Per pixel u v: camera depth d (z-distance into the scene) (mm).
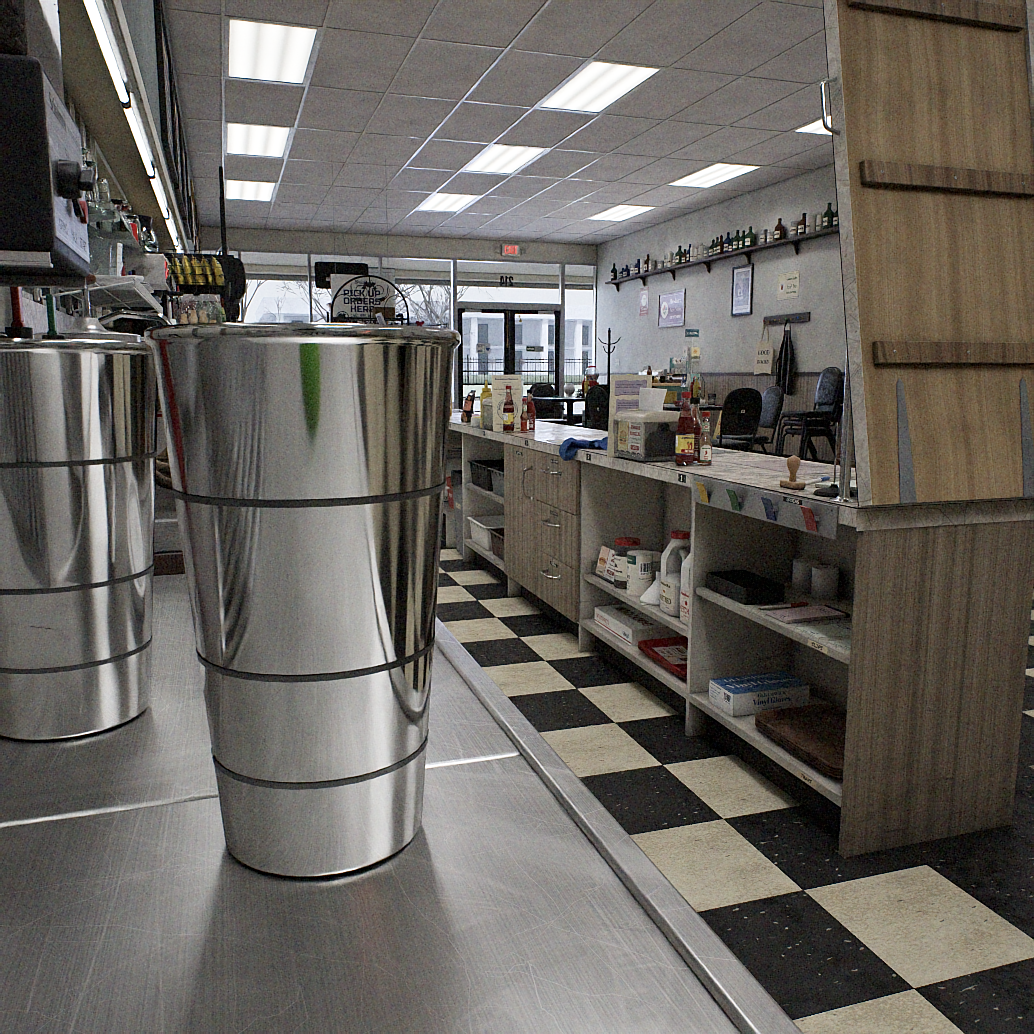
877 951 1598
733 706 2348
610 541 3286
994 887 1797
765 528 2524
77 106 3489
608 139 8372
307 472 260
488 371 14891
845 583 2365
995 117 1883
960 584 1897
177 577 726
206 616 280
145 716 431
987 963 1565
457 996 237
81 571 390
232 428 258
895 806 1932
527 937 262
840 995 1485
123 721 418
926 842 1970
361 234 13969
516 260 14800
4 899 281
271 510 262
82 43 2824
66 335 1619
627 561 2957
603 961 251
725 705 2381
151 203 5470
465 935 263
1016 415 1864
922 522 1838
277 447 257
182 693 462
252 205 11641
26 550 379
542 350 15205
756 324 10794
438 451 291
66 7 2547
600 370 15316
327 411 257
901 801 1936
